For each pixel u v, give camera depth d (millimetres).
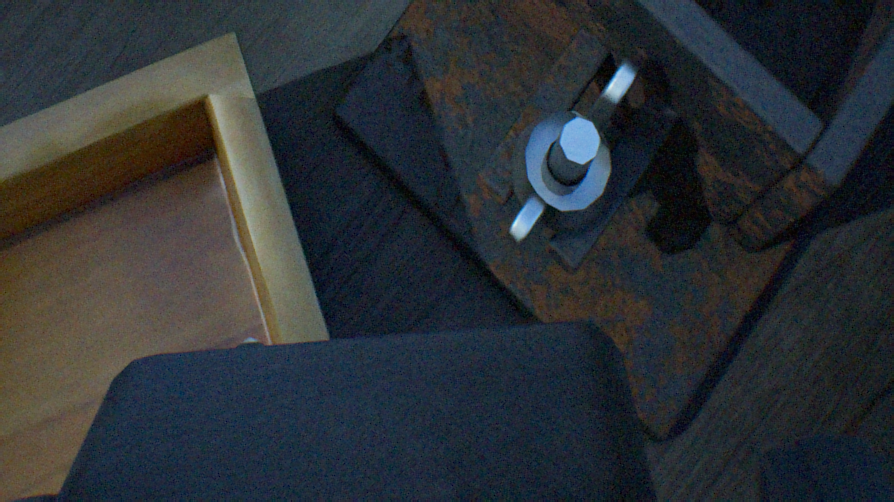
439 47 414
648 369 398
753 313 410
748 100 341
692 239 405
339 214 413
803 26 418
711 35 344
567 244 366
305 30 423
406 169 408
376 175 415
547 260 403
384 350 103
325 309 408
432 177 407
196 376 102
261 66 421
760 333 409
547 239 405
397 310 408
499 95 412
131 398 100
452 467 87
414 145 409
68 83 419
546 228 405
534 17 398
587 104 412
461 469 87
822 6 419
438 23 416
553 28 394
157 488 89
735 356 407
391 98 411
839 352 408
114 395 102
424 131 410
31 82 418
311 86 420
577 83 374
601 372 97
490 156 370
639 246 405
